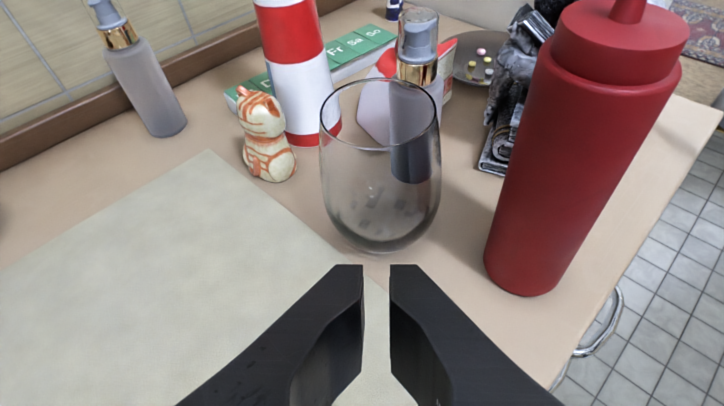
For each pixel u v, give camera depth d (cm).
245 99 31.1
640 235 29.1
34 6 34.9
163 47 44.8
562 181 18.3
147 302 27.8
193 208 33.5
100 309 27.7
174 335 26.1
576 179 17.9
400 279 11.6
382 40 46.4
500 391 7.5
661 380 100.2
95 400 23.6
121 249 31.1
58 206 34.9
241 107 30.7
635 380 100.7
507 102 34.9
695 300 113.7
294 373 8.1
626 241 28.9
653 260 123.2
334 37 52.5
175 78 46.2
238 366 8.3
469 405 7.2
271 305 27.1
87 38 39.1
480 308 26.2
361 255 29.5
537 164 18.6
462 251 29.2
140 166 37.7
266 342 9.0
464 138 37.5
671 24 14.5
